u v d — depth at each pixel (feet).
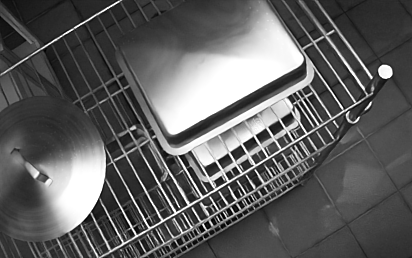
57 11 8.770
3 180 3.037
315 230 7.466
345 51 8.073
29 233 2.975
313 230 7.469
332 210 7.510
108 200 4.402
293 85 3.052
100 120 8.202
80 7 8.738
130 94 8.256
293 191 7.637
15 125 3.125
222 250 7.533
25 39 8.706
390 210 7.416
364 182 7.557
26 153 3.055
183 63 2.944
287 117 4.133
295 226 7.510
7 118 3.160
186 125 2.855
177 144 2.965
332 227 7.450
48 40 8.649
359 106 3.343
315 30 8.207
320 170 7.670
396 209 7.409
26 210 2.982
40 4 8.845
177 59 2.953
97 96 8.306
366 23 8.152
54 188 2.992
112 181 4.438
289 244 7.456
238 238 7.552
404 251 7.248
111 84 8.330
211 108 2.864
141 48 2.993
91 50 8.514
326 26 8.205
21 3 8.897
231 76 2.897
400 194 7.456
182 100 2.892
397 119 7.730
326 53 8.096
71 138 3.066
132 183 4.417
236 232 7.577
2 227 3.005
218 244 7.560
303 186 7.639
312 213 7.530
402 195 7.449
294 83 3.031
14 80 7.635
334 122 4.382
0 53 5.737
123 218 7.791
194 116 2.863
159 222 2.956
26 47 8.114
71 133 3.078
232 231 7.586
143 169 4.437
